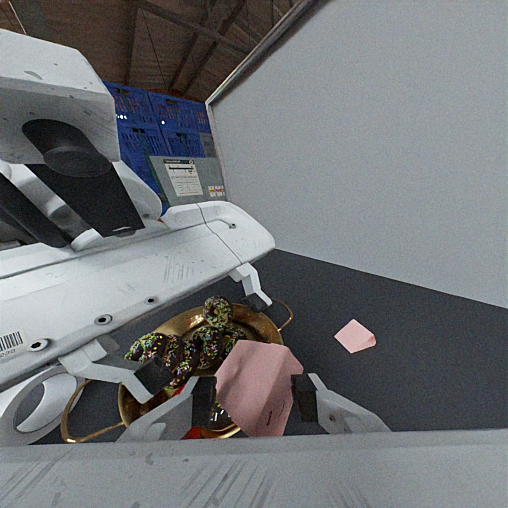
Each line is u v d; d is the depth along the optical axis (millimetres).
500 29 247
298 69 450
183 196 1794
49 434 234
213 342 297
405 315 385
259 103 577
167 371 90
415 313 388
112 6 3441
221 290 553
